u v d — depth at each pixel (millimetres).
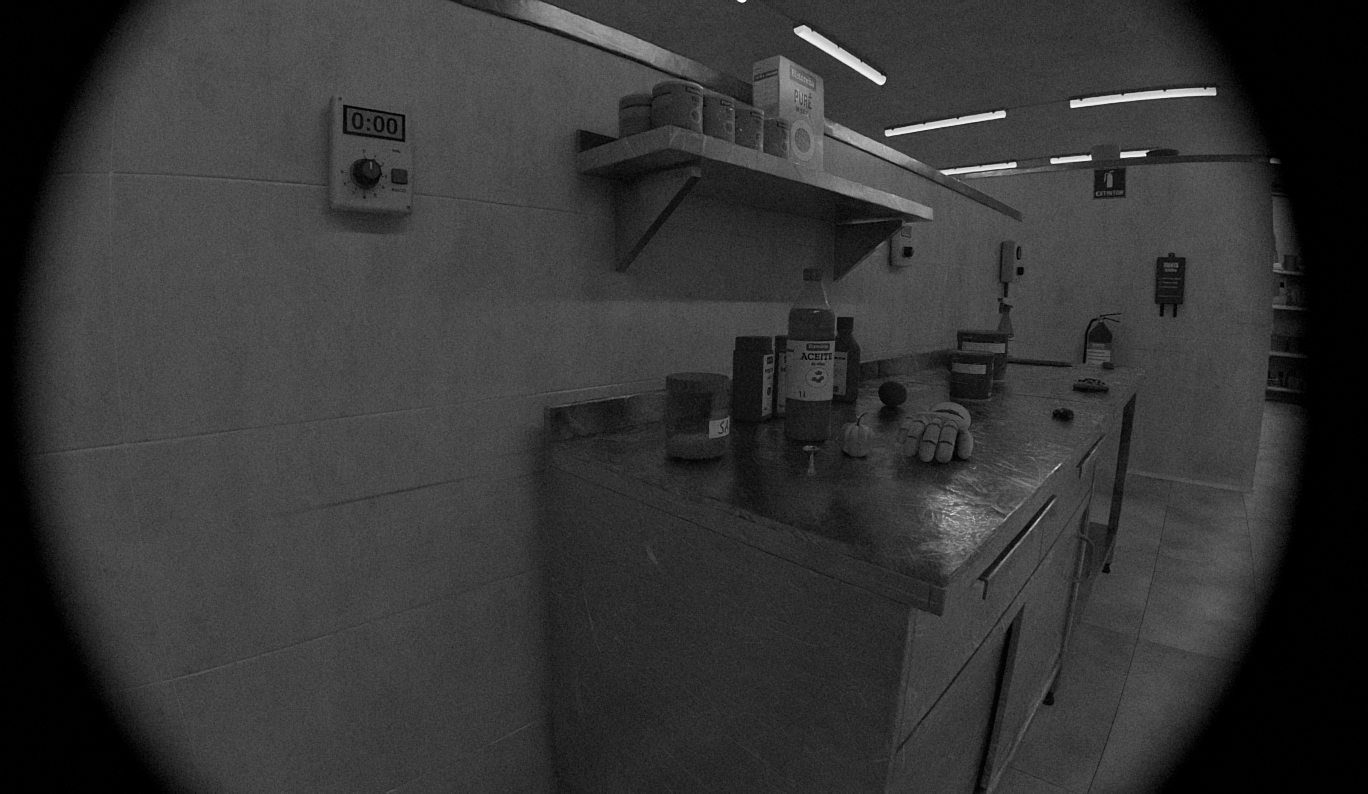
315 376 744
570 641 949
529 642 1025
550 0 3257
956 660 641
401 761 866
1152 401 3441
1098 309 3648
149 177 585
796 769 615
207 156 627
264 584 715
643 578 789
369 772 829
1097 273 3632
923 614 534
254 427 696
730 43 3863
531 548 1010
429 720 897
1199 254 3163
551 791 1090
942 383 1659
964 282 2393
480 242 890
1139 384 1840
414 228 817
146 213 588
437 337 858
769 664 634
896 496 690
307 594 755
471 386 903
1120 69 3730
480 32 850
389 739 850
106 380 575
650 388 1175
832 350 942
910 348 2052
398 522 841
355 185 721
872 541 559
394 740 856
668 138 816
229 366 670
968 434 883
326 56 705
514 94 903
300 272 718
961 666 661
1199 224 3143
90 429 566
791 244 1472
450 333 871
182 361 632
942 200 2151
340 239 749
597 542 865
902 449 911
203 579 662
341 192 710
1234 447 3080
